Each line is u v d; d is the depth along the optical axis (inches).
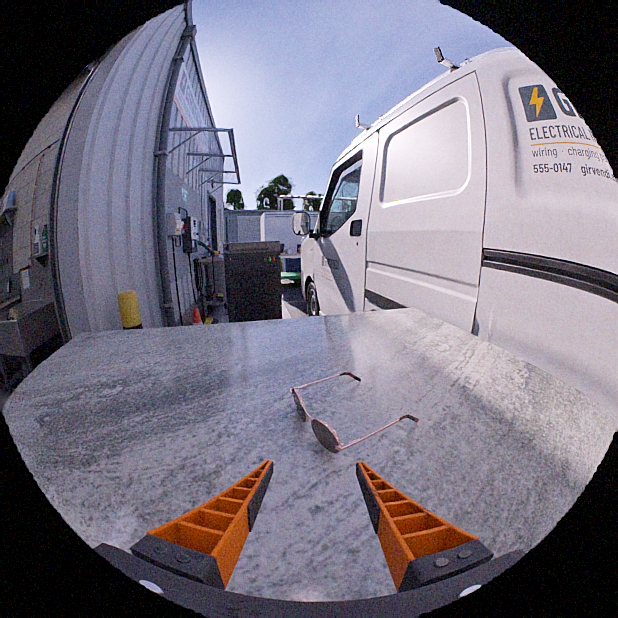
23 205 40.38
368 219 54.61
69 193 27.03
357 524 7.30
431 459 10.26
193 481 8.98
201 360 21.08
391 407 14.85
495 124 19.62
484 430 11.47
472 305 27.73
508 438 10.29
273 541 6.53
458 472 9.07
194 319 86.29
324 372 19.54
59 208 26.97
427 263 36.05
